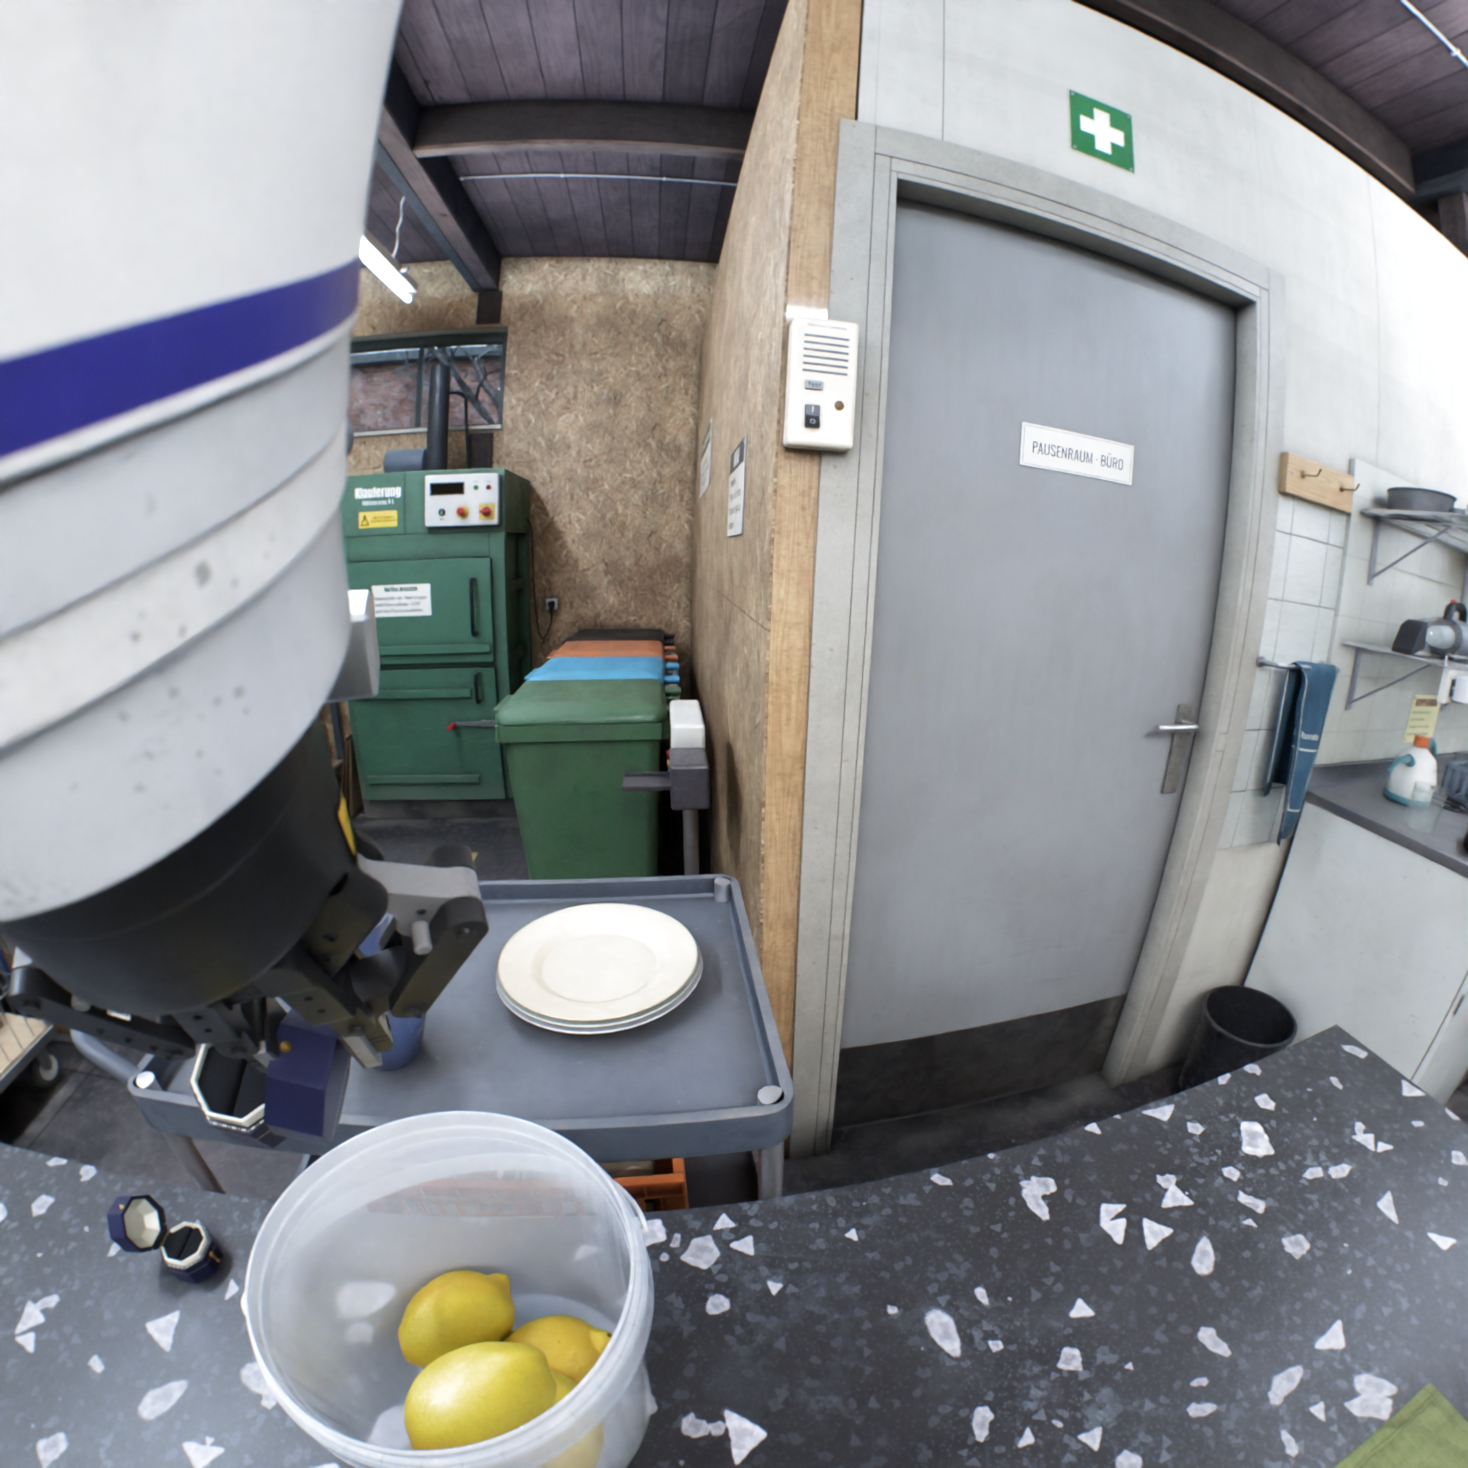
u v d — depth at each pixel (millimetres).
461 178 1962
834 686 1043
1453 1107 1255
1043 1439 255
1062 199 886
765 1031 623
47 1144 782
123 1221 235
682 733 1393
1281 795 1408
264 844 79
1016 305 992
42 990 81
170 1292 236
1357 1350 259
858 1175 1310
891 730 1163
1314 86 1035
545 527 3335
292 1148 414
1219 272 988
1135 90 843
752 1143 519
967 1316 351
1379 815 1225
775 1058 581
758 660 1094
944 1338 335
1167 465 1149
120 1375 165
